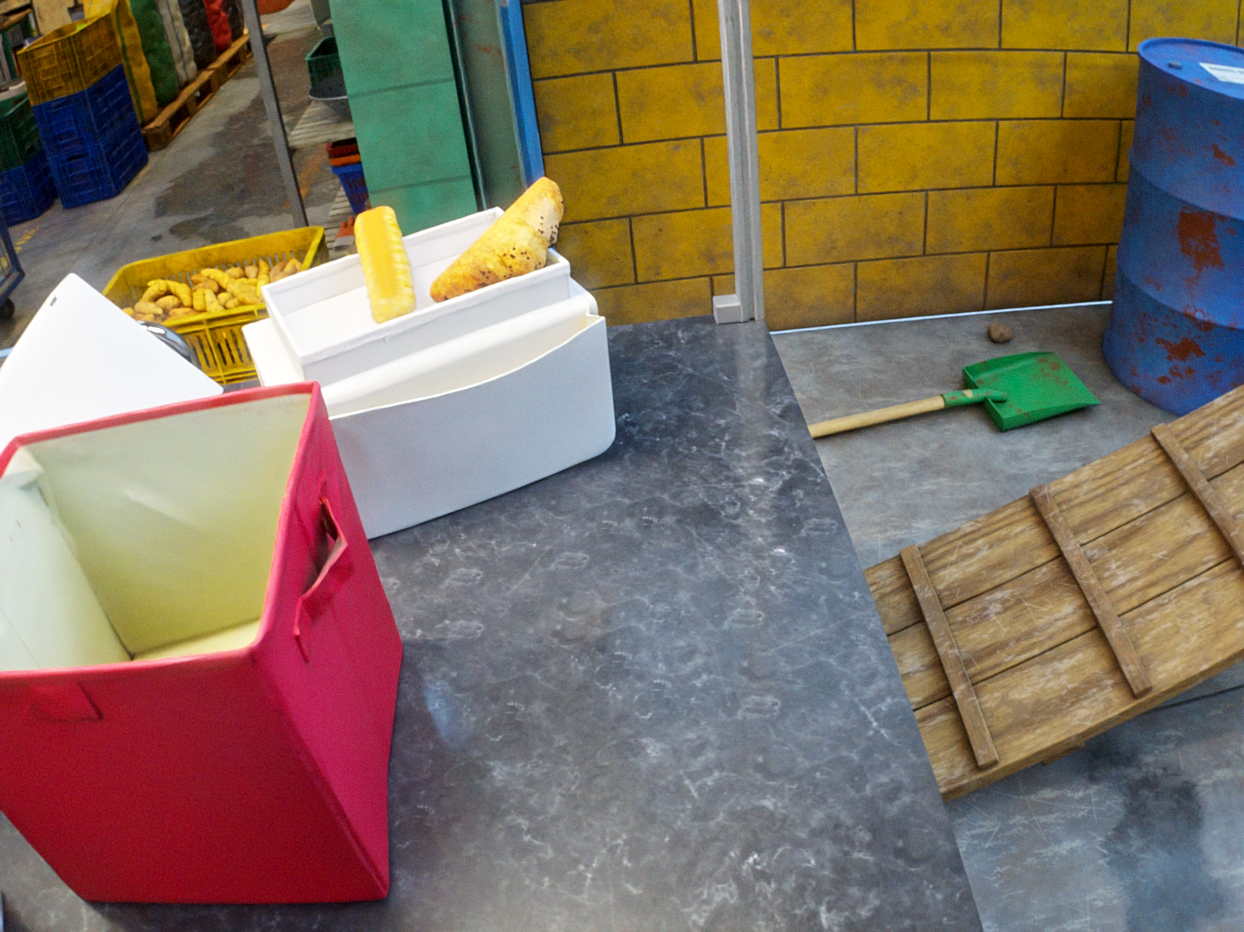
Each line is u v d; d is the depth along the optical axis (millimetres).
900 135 2470
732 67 1061
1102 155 2510
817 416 2499
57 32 4413
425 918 676
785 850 694
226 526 791
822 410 2517
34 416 903
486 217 1067
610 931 657
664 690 827
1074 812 1542
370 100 1754
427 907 683
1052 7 2244
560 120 2406
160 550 802
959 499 2204
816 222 2618
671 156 2484
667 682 834
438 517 1031
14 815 605
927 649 1739
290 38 6956
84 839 622
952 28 2287
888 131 2463
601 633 885
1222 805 1482
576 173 2497
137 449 740
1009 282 2757
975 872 1489
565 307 962
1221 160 1922
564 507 1023
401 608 932
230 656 513
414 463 963
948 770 1547
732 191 1176
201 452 748
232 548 807
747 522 977
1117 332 2472
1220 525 1542
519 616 911
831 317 2802
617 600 914
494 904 682
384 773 760
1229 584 1475
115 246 4022
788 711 795
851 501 2240
